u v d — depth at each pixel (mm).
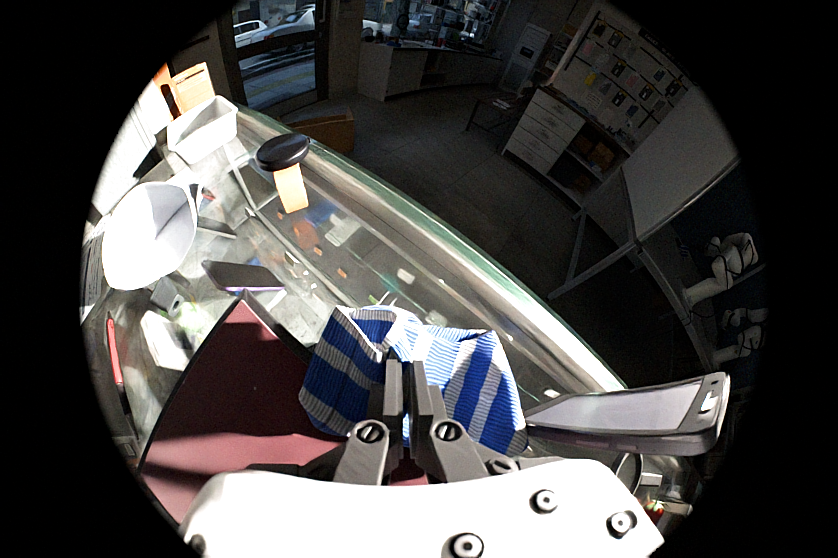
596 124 1179
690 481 177
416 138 1817
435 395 91
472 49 2312
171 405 82
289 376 119
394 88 1975
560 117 1351
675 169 524
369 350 102
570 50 1046
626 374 1338
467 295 211
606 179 1485
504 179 1837
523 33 2137
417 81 2119
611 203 1579
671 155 569
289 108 1652
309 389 97
